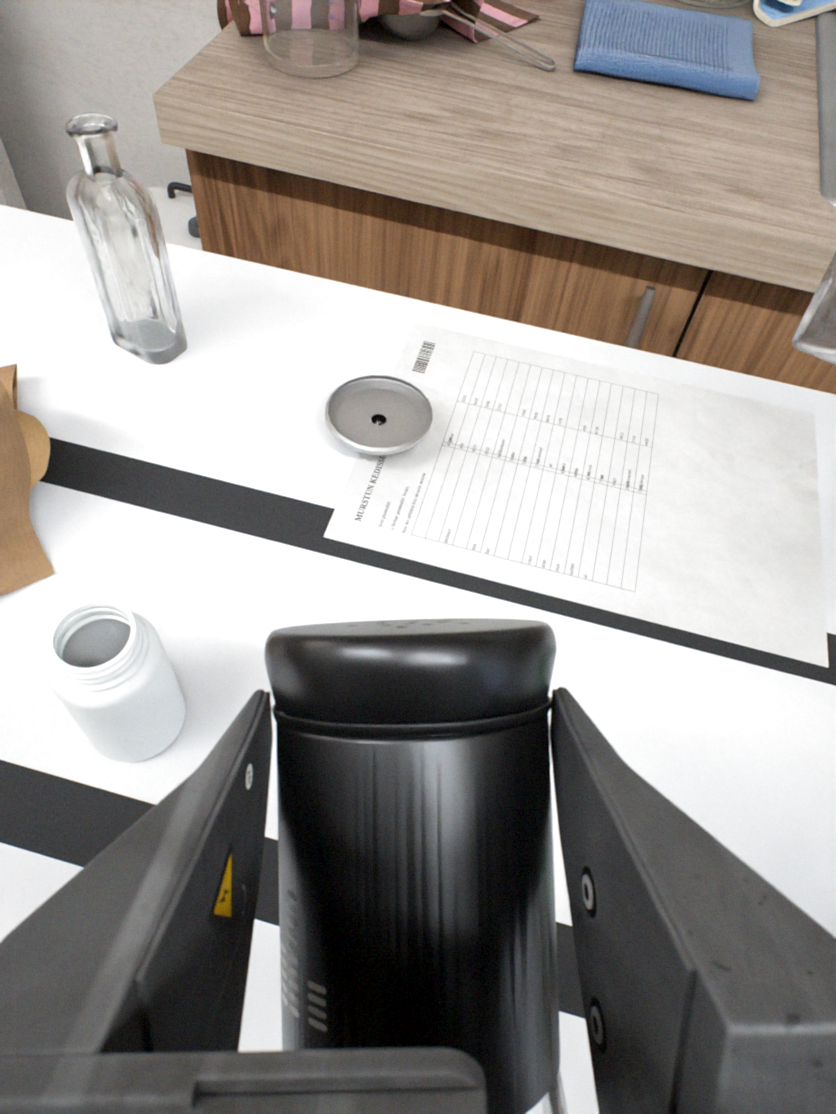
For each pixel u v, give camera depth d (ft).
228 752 0.439
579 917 0.454
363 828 0.439
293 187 2.215
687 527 1.601
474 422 1.732
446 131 2.008
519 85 2.186
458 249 2.222
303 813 0.463
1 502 1.362
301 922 0.463
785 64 2.395
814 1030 0.276
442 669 0.434
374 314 1.925
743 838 1.241
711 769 1.304
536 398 1.791
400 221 2.205
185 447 1.630
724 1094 0.284
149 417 1.672
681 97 2.216
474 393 1.786
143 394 1.710
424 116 2.045
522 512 1.593
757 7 2.571
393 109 2.055
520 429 1.730
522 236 2.136
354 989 0.438
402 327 1.904
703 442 1.748
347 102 2.058
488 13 2.444
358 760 0.442
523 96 2.150
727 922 0.321
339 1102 0.255
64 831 1.172
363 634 0.446
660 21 2.434
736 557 1.566
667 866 0.352
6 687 1.297
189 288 1.931
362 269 2.367
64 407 1.670
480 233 2.164
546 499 1.617
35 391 1.691
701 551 1.568
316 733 0.458
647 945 0.344
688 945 0.310
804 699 1.393
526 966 0.457
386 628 0.483
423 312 1.943
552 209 1.947
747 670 1.419
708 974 0.297
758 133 2.124
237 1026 0.434
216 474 1.594
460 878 0.437
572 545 1.553
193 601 1.418
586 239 1.983
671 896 0.335
